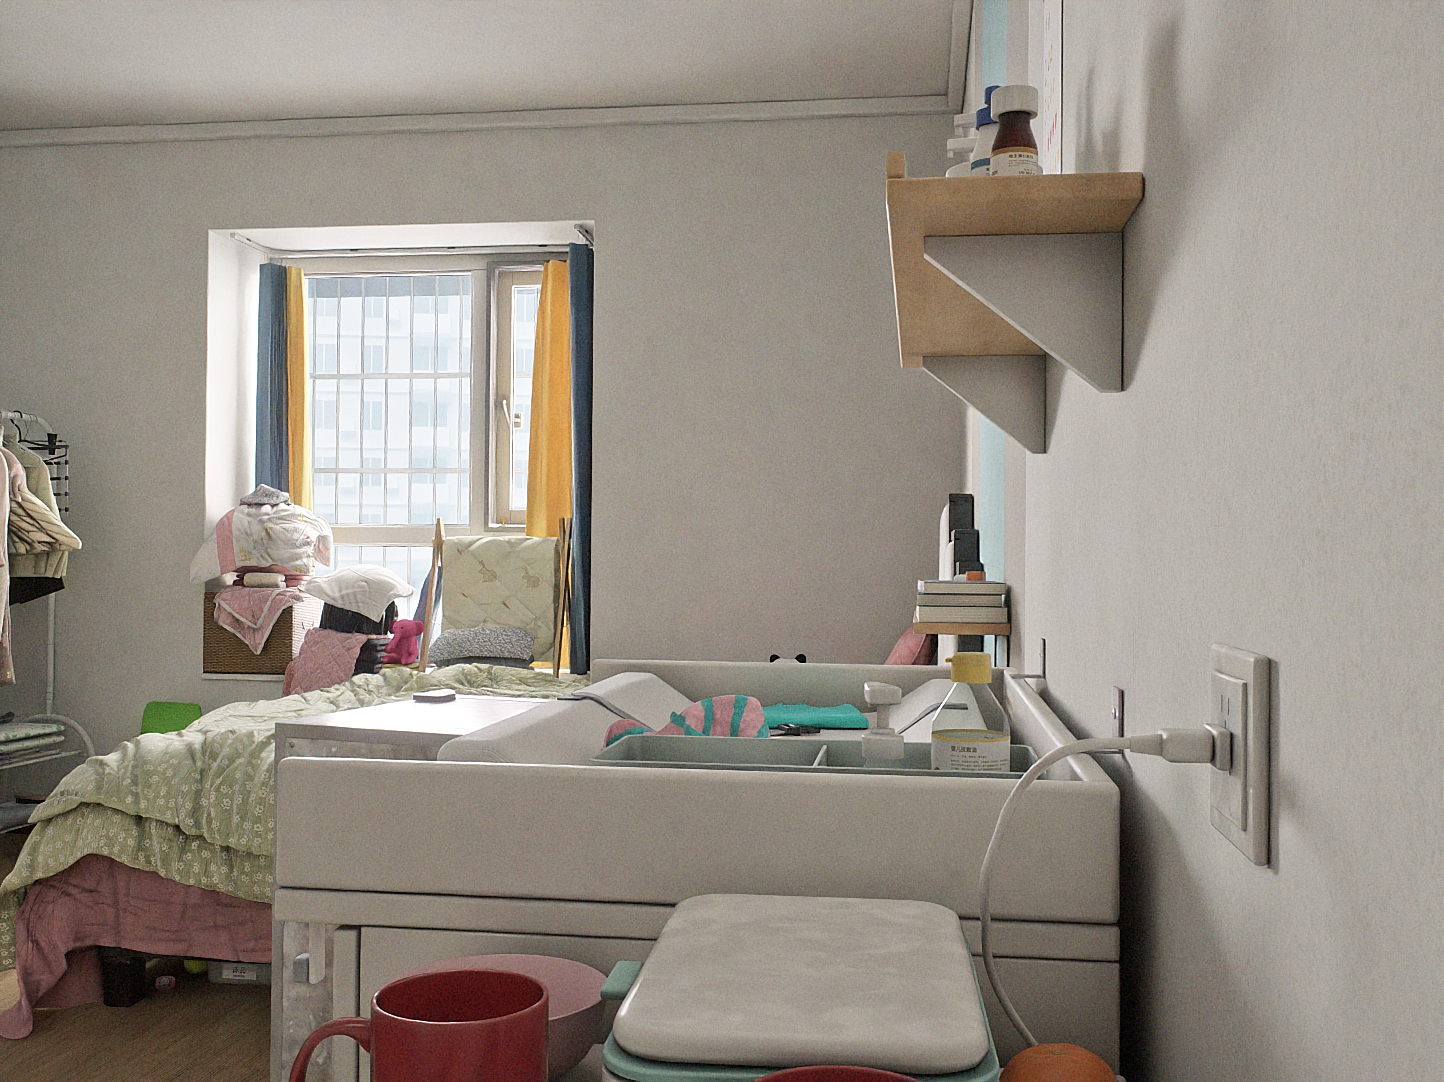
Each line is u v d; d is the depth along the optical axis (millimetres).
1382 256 429
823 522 4929
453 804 890
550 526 5449
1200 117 711
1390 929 418
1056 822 837
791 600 4941
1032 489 1751
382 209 5176
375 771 898
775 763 1032
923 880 848
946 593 2139
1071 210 916
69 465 5340
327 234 5325
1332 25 483
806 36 4310
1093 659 1130
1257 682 561
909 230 976
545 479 5437
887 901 792
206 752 3207
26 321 5373
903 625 4885
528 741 1155
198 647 5255
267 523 5192
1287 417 539
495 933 886
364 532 5693
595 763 917
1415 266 401
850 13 4124
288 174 5230
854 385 4920
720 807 866
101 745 5306
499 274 5658
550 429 5441
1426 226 392
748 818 863
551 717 1269
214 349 5320
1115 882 832
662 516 5011
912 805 849
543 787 882
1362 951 444
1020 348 1524
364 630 5211
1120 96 999
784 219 4963
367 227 5204
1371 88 441
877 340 4911
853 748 1024
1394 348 418
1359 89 453
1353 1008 453
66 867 3148
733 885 864
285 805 906
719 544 4980
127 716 5292
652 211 5031
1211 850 672
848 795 855
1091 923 839
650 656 5010
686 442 5002
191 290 5279
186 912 3215
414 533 5663
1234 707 586
